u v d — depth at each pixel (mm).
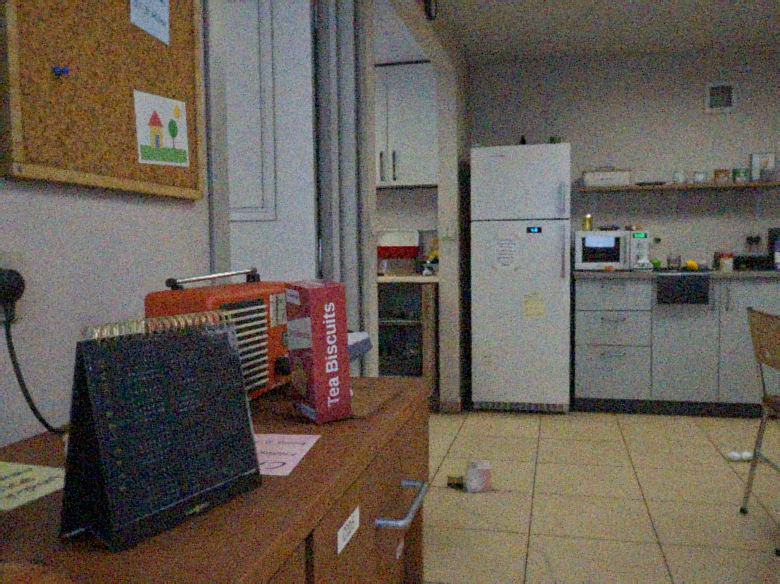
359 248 2337
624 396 4530
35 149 857
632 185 4996
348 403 908
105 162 989
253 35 2268
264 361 1019
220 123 1333
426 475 1158
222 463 620
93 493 566
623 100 4971
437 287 4707
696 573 2344
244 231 2323
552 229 4462
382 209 5405
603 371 4548
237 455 637
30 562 400
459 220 4676
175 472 573
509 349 4572
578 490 3155
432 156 5023
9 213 838
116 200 1041
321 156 2303
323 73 2283
